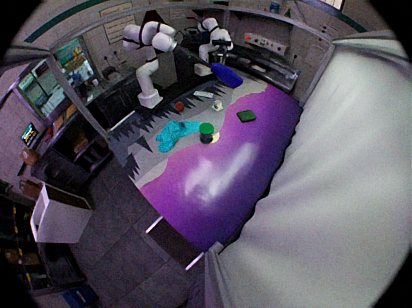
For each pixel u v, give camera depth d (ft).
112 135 2.411
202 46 2.518
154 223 3.941
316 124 1.305
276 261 0.545
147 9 1.072
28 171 1.833
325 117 1.087
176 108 2.595
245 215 1.717
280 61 3.850
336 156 0.632
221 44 1.963
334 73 1.078
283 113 2.780
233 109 2.745
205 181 1.972
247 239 1.251
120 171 4.861
